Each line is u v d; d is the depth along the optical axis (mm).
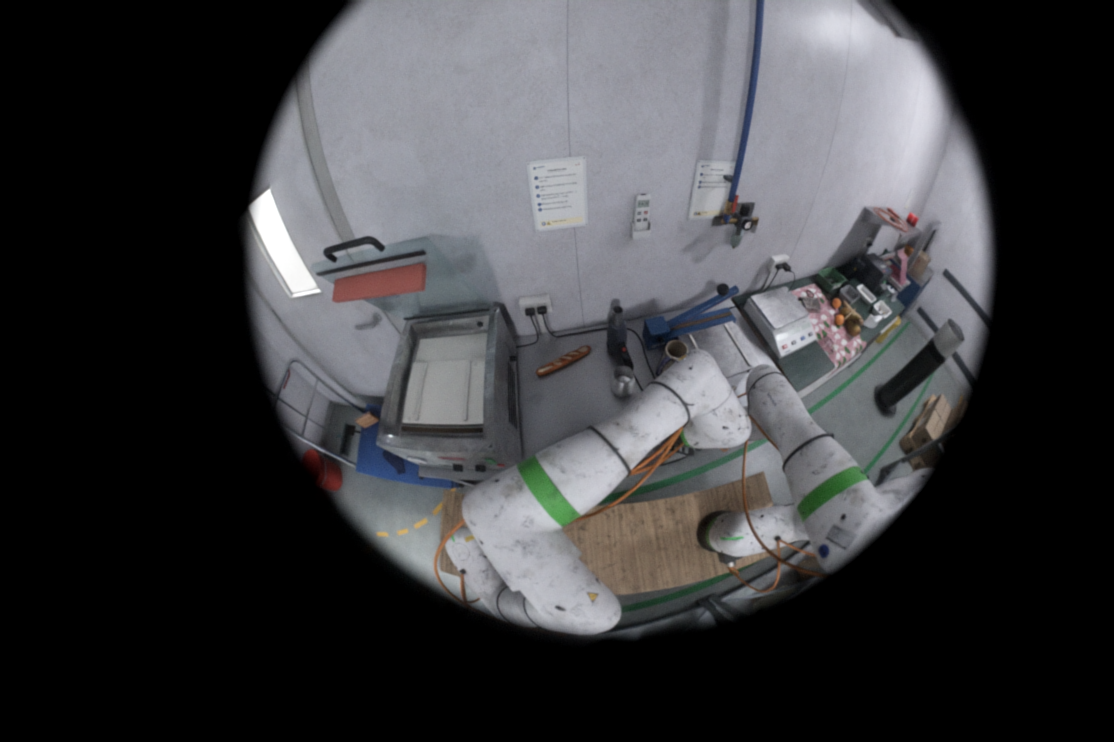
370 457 775
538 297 952
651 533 511
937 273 1572
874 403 1337
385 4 247
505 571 148
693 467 1244
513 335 1076
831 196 1071
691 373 438
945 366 1313
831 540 125
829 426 1303
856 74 650
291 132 289
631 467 327
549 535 212
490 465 576
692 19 503
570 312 1073
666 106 663
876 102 752
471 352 766
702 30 528
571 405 852
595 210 819
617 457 317
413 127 499
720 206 928
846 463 216
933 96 741
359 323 793
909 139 963
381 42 314
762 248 1151
